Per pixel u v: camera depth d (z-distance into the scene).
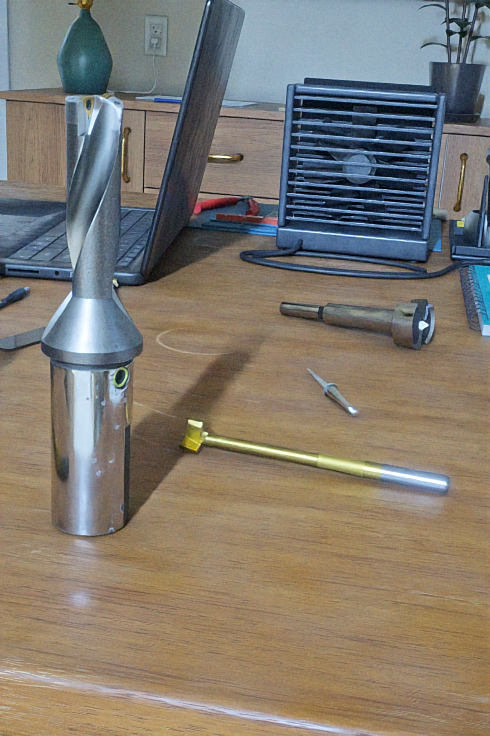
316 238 0.930
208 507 0.402
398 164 0.934
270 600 0.336
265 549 0.371
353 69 2.785
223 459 0.450
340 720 0.278
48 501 0.398
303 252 0.921
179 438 0.471
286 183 0.920
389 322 0.648
